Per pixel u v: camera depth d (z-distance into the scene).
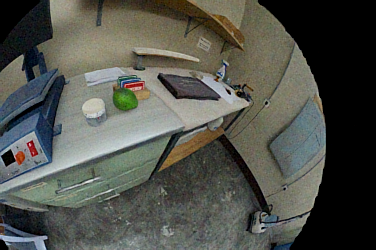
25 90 0.157
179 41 0.576
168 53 0.525
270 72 0.455
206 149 1.412
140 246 0.640
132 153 0.344
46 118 0.201
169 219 0.834
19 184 0.115
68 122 0.260
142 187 1.000
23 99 0.128
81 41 0.329
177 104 0.385
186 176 1.132
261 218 0.574
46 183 0.214
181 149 1.035
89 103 0.227
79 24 0.231
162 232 0.748
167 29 0.462
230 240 0.633
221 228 0.757
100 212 0.781
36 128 0.140
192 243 0.673
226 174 1.203
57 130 0.230
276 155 0.648
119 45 0.466
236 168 1.283
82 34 0.296
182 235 0.734
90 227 0.667
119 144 0.244
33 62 0.191
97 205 0.815
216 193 1.031
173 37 0.533
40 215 0.533
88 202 0.655
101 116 0.248
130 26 0.378
